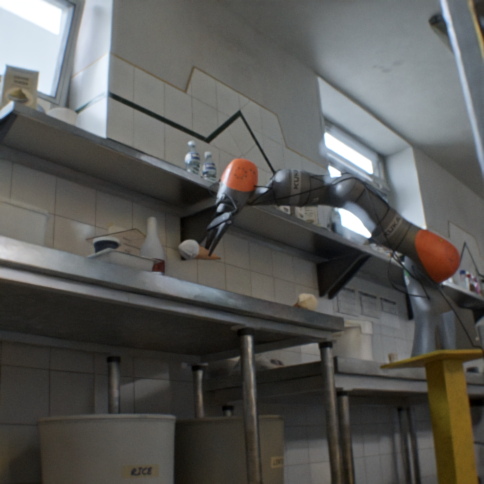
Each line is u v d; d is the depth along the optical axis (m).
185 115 3.198
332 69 4.522
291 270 3.589
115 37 2.935
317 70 4.526
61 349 2.267
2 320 1.865
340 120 5.168
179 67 3.275
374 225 2.258
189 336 2.253
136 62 3.016
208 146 3.282
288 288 3.519
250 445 1.832
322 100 4.853
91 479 1.589
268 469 1.979
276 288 3.429
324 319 2.241
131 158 2.410
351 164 5.270
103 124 2.753
